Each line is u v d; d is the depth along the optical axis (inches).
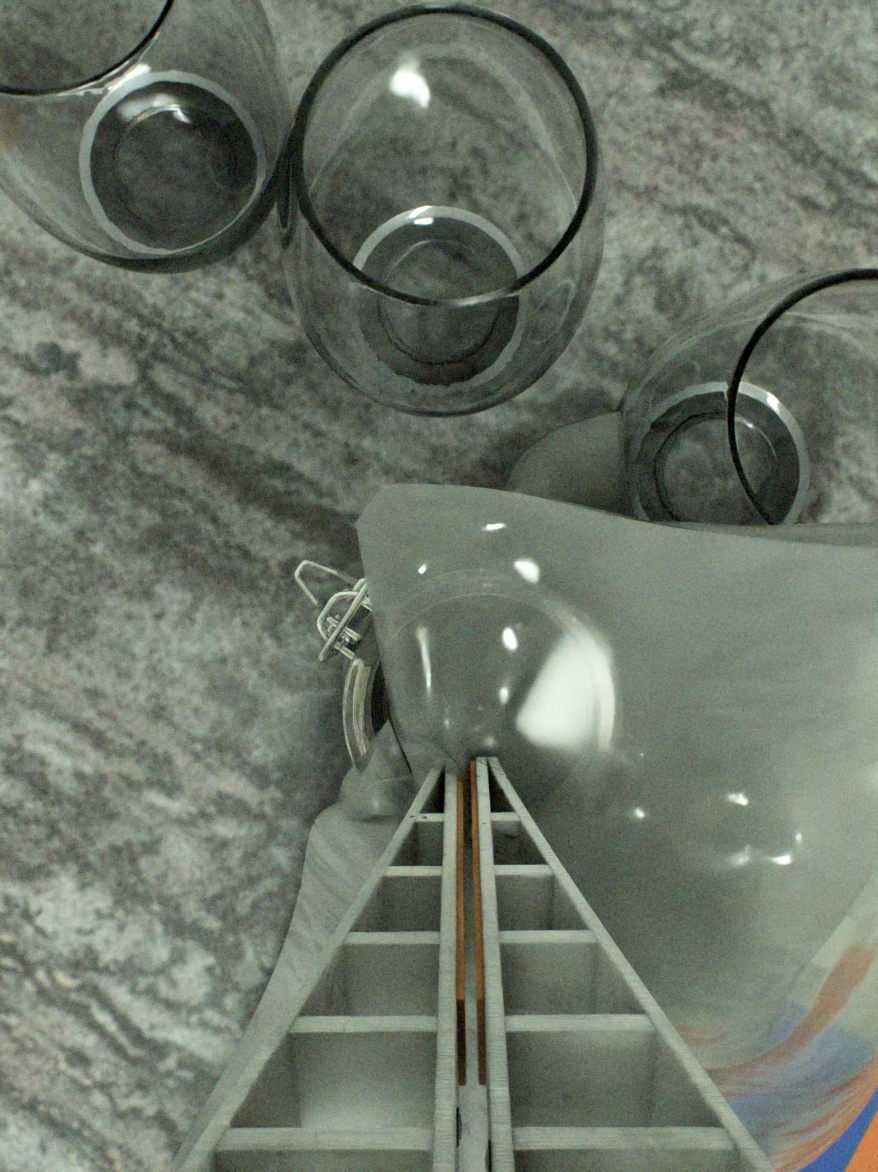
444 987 4.00
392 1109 3.92
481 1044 4.06
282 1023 3.82
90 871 11.17
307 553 11.11
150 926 11.20
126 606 11.09
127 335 11.00
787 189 11.10
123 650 11.10
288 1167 3.26
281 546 11.10
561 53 11.00
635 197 11.07
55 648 11.08
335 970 4.25
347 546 11.12
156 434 11.04
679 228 11.09
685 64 11.04
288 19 10.93
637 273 11.09
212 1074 11.26
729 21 11.03
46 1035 11.21
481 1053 4.08
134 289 10.99
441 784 6.03
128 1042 11.23
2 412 11.00
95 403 11.01
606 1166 3.22
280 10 10.93
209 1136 3.28
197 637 11.11
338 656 11.15
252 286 11.01
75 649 11.09
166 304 11.00
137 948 11.20
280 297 11.02
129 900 11.18
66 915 11.17
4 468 11.01
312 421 11.07
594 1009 4.43
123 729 11.13
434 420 11.09
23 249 10.95
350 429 11.08
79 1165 11.26
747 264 11.11
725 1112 3.32
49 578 11.06
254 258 11.00
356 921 4.49
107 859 11.17
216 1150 3.24
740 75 11.05
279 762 11.17
